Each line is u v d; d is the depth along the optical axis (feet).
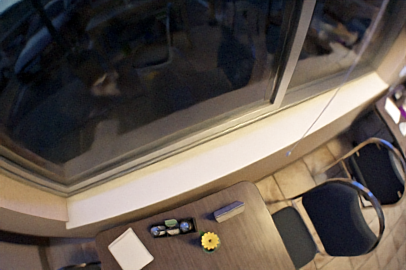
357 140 4.695
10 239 1.900
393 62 1.855
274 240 1.736
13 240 2.007
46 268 2.940
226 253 1.719
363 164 2.476
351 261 2.963
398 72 2.275
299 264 2.196
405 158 1.909
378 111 2.438
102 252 1.724
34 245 2.815
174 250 1.765
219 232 1.846
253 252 1.696
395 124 2.239
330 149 4.671
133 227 1.908
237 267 1.625
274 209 4.085
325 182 2.037
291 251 2.333
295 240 2.416
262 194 4.302
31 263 2.407
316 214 2.187
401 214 3.116
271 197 4.240
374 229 3.228
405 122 2.227
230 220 1.904
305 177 4.380
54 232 1.873
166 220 1.783
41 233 1.708
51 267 3.134
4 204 0.671
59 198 1.585
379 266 2.524
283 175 4.478
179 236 1.847
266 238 1.759
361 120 5.034
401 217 3.064
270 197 4.243
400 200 1.448
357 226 1.444
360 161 2.559
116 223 2.554
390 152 1.691
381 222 1.156
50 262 3.230
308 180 4.330
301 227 2.515
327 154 4.610
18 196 0.907
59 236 2.278
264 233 1.791
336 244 1.803
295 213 2.653
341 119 2.780
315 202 2.174
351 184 1.605
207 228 1.878
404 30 1.242
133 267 1.615
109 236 1.841
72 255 3.522
